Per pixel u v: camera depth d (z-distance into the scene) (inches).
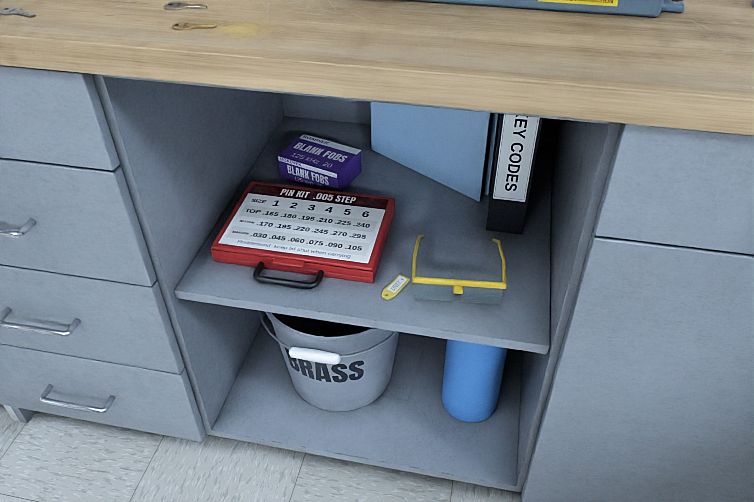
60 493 49.92
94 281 39.02
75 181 33.91
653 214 27.98
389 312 38.50
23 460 52.09
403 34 28.27
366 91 26.62
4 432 54.08
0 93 31.12
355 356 45.02
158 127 35.83
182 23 29.18
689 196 27.06
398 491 49.82
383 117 49.23
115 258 37.24
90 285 39.35
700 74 25.13
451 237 43.73
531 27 28.75
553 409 37.89
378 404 50.83
